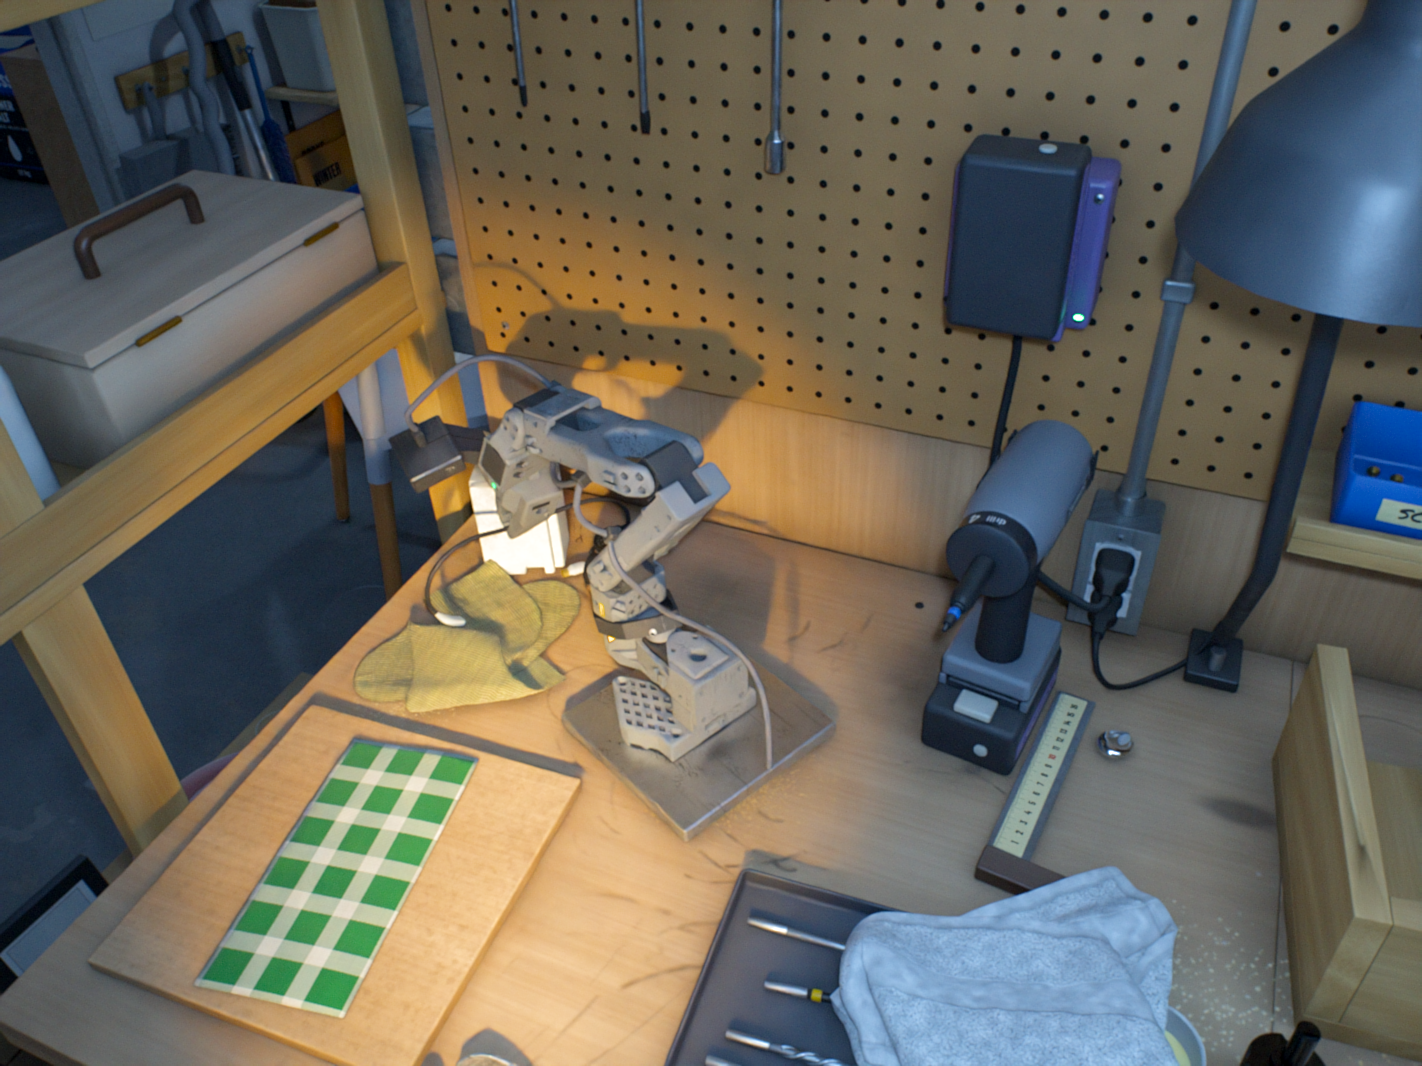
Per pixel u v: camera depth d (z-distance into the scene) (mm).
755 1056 682
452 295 1081
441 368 1099
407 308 1035
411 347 1079
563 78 869
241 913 759
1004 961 685
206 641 2333
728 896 774
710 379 978
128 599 2448
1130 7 688
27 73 2646
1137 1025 616
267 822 822
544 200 940
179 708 2185
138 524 807
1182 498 893
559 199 934
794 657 954
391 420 2117
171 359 836
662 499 731
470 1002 719
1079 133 742
